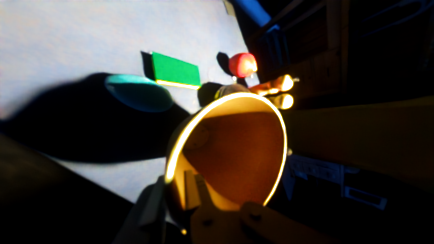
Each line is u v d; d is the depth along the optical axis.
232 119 0.168
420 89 0.944
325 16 1.026
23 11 0.099
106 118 0.134
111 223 0.342
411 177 0.670
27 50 0.100
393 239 2.208
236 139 0.188
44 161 0.318
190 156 0.173
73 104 0.117
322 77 0.990
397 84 0.974
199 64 0.224
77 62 0.119
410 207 1.374
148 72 0.164
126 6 0.148
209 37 0.242
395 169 0.737
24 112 0.099
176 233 0.574
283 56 1.438
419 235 2.157
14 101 0.096
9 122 0.094
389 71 0.988
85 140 0.122
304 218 2.754
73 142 0.117
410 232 2.223
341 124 0.919
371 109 0.787
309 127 1.107
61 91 0.112
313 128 1.080
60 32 0.112
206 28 0.237
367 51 0.997
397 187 1.285
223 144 0.201
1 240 0.172
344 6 0.684
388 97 1.085
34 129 0.102
